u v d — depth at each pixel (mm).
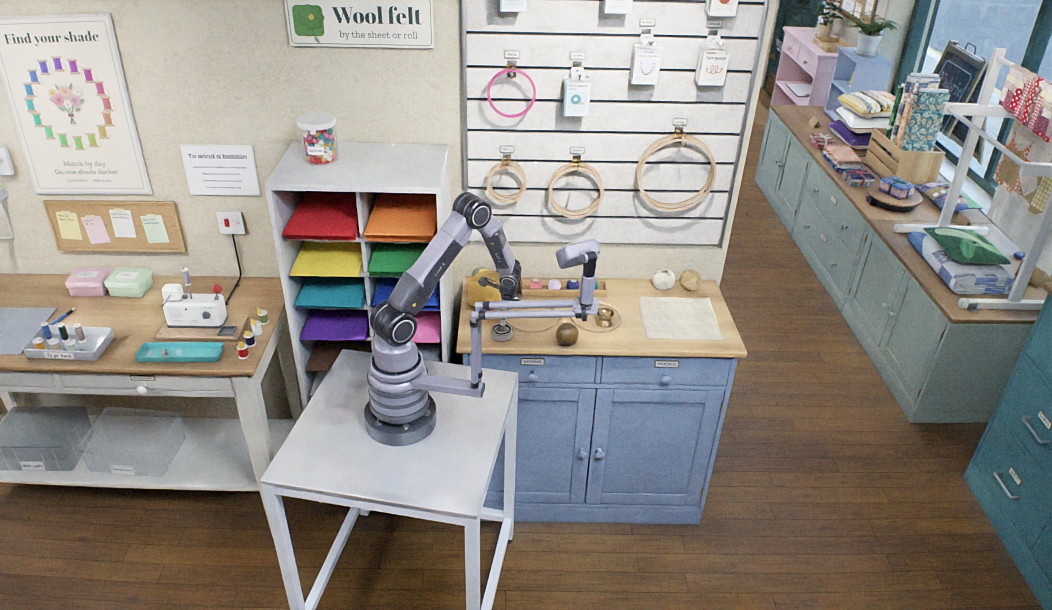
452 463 2030
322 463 2023
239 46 2299
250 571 2637
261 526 2803
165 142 2468
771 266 4467
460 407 2218
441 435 2119
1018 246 3300
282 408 3095
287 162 2311
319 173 2248
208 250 2690
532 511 2811
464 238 1965
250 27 2268
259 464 2541
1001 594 2582
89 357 2307
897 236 3611
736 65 2311
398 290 1951
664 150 2461
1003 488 2730
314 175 2235
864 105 4401
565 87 2272
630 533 2807
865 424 3329
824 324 3973
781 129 4978
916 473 3082
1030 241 3227
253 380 2354
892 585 2625
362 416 2179
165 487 2699
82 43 2279
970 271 3183
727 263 4488
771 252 4608
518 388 2488
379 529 2802
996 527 2817
